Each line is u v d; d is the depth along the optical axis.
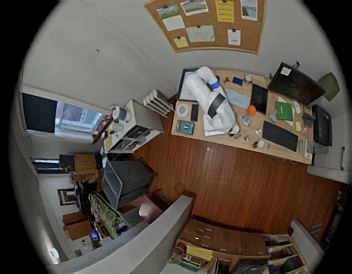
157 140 1.964
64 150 1.205
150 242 0.578
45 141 0.632
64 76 0.413
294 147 0.519
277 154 0.613
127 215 1.630
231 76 0.801
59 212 1.515
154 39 0.630
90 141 1.566
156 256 0.577
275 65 0.476
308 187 0.718
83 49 0.390
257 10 0.171
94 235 1.546
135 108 1.327
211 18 0.368
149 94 1.309
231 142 0.790
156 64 0.989
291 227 0.730
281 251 0.537
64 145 1.115
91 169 1.620
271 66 0.515
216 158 1.532
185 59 0.857
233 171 1.415
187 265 0.737
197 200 1.599
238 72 0.773
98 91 0.892
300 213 0.718
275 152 0.623
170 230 0.787
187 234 1.062
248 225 1.208
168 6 0.320
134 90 1.215
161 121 1.954
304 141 0.468
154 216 1.371
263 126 0.673
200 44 0.621
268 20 0.188
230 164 1.441
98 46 0.477
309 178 0.733
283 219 0.912
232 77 0.798
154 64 0.991
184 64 0.936
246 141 0.739
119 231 1.255
